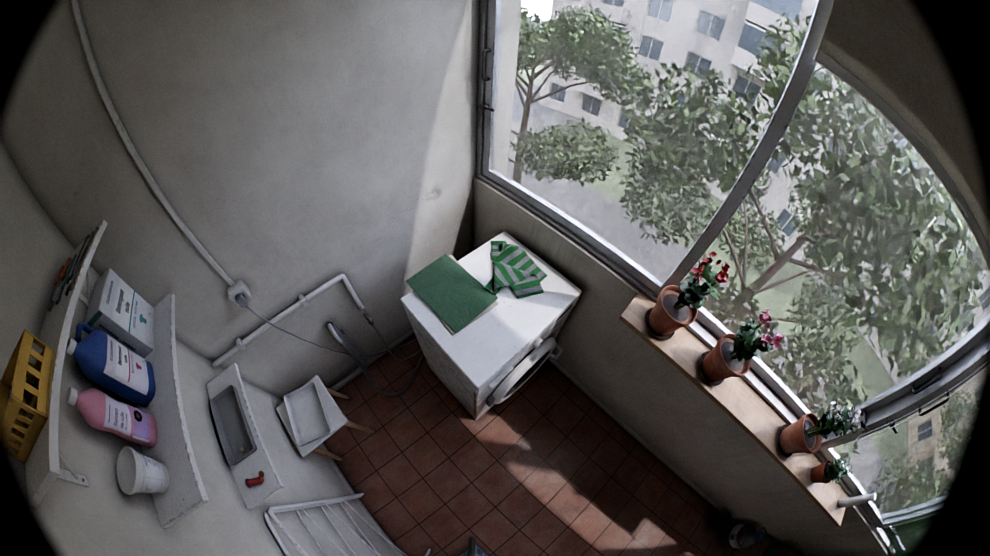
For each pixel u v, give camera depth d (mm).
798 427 476
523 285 1136
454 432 1514
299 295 1011
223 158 525
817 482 385
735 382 714
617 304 1061
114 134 232
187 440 318
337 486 1123
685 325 716
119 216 332
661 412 1153
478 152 1237
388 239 1212
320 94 626
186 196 489
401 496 1256
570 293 1128
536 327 1030
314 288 1060
